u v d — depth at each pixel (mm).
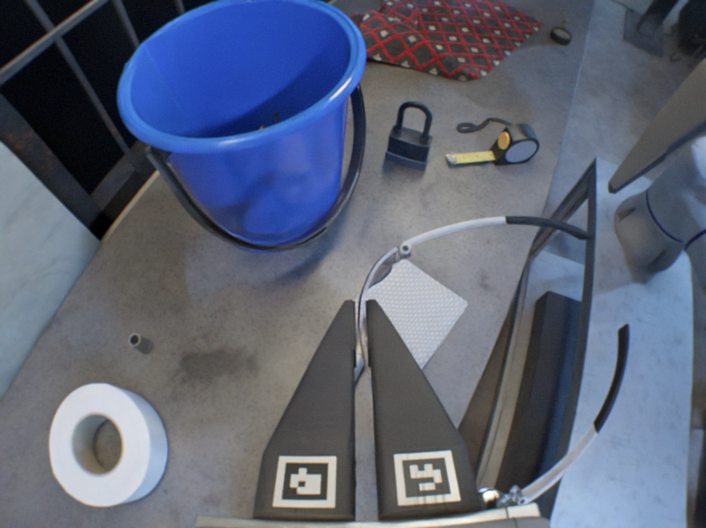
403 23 781
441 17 833
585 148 1786
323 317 548
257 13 453
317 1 424
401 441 126
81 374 504
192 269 573
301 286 565
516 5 891
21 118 400
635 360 716
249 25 468
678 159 638
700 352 1370
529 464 1001
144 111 408
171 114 483
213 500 447
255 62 524
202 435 480
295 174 427
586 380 702
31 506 424
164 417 487
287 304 554
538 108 721
